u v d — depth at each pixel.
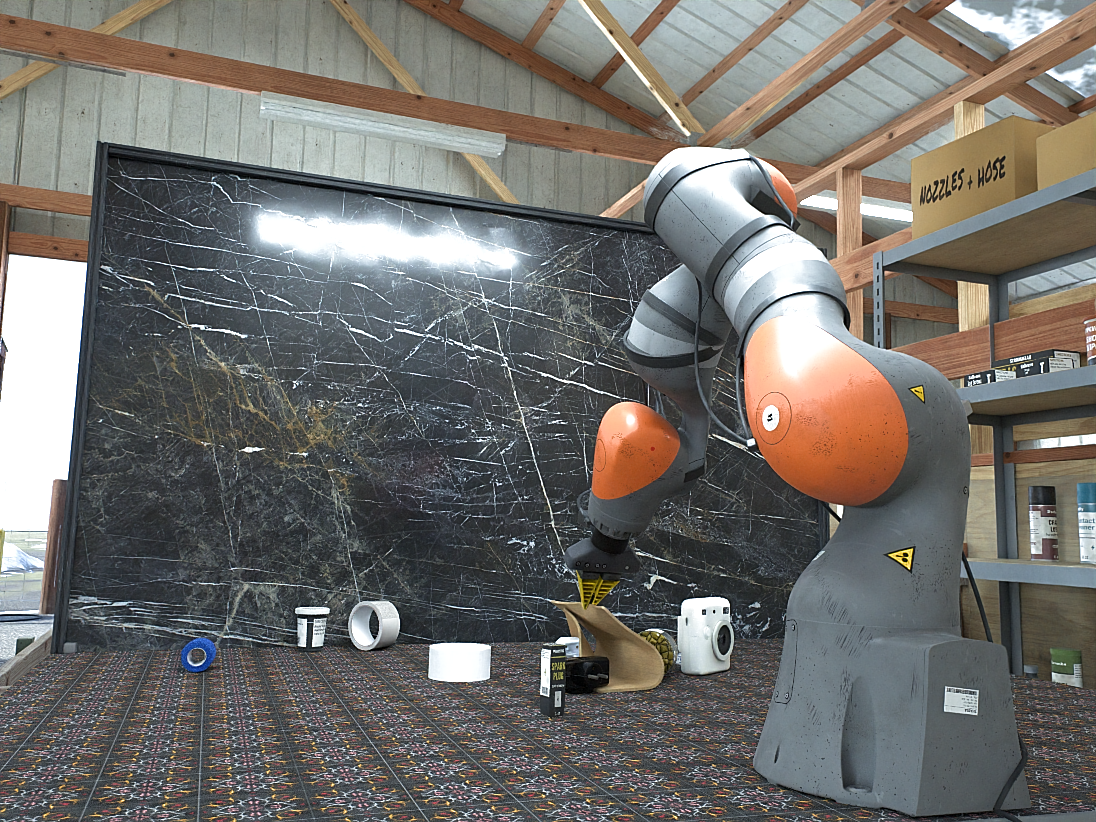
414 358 2.049
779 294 1.073
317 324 1.986
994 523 2.832
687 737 1.144
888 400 0.940
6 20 4.259
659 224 1.235
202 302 1.914
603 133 5.237
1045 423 2.808
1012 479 2.773
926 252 2.660
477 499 2.062
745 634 2.248
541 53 7.931
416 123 4.833
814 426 0.932
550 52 7.853
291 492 1.931
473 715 1.243
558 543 2.114
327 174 7.276
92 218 1.845
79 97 6.729
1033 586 2.689
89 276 1.831
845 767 0.903
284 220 1.987
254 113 7.136
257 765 0.967
